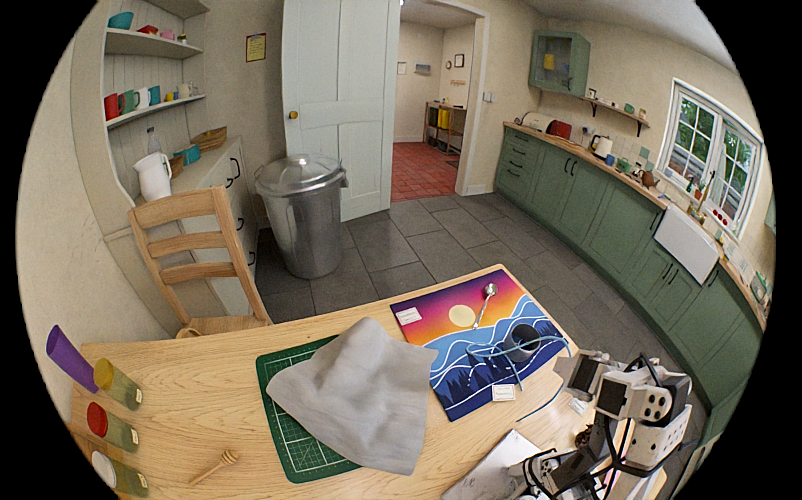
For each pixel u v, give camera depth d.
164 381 0.252
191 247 0.574
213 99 1.232
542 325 0.439
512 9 1.515
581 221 1.755
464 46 3.150
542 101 2.289
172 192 0.660
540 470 0.134
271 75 1.338
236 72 1.201
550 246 2.004
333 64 1.351
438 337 0.424
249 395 0.295
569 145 1.684
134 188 0.615
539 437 0.250
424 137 4.574
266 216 1.948
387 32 1.381
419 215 2.299
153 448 0.130
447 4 1.391
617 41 1.042
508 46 1.792
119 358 0.231
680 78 0.589
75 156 0.204
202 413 0.238
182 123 1.074
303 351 0.382
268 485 0.176
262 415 0.272
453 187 2.895
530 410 0.295
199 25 0.762
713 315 0.475
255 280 1.495
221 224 0.560
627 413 0.074
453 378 0.356
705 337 0.510
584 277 1.658
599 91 1.543
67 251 0.194
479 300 0.500
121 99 0.337
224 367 0.324
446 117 3.823
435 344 0.412
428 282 1.601
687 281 0.769
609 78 1.362
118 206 0.408
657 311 1.034
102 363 0.138
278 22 1.101
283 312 1.316
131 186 0.590
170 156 0.959
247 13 0.947
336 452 0.244
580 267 1.765
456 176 2.965
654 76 0.866
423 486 0.207
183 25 0.686
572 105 1.927
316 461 0.227
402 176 3.078
